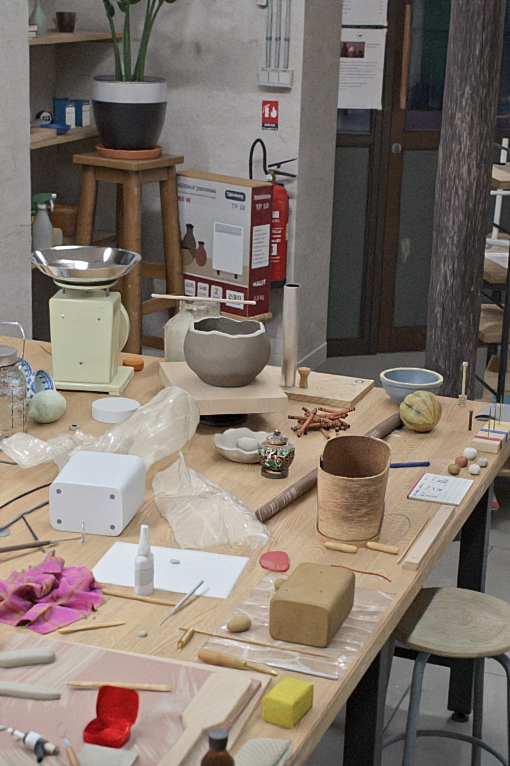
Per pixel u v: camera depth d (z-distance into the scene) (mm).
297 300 3464
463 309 4549
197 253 6093
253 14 6027
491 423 3281
